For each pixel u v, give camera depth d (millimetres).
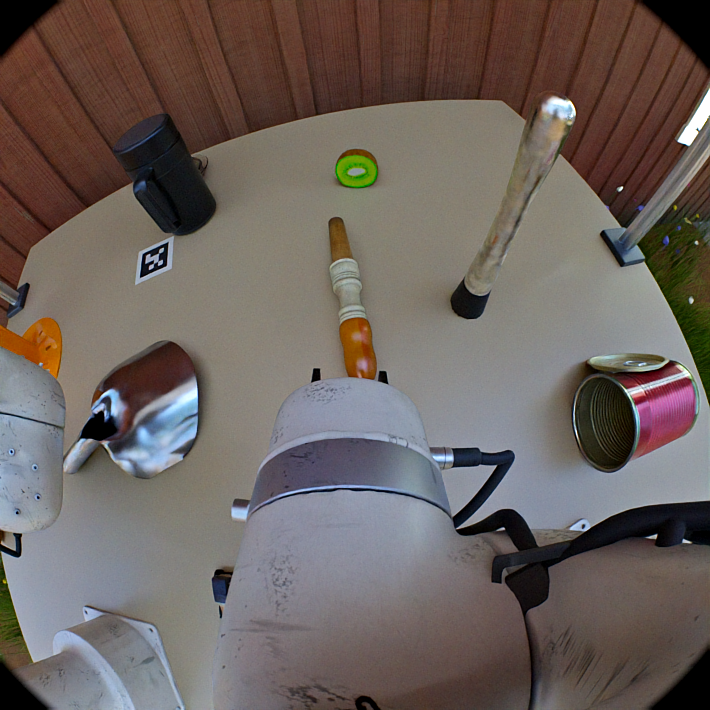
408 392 289
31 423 132
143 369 286
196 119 476
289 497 85
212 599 231
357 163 345
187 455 282
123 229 411
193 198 341
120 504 267
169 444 271
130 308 351
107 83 317
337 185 389
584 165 791
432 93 531
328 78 474
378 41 401
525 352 292
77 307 366
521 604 50
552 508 238
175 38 301
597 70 431
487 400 280
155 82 365
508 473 255
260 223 376
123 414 268
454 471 261
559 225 346
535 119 114
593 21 290
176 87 394
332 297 328
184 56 342
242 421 291
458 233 347
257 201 392
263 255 356
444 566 66
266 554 70
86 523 259
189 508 264
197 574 240
